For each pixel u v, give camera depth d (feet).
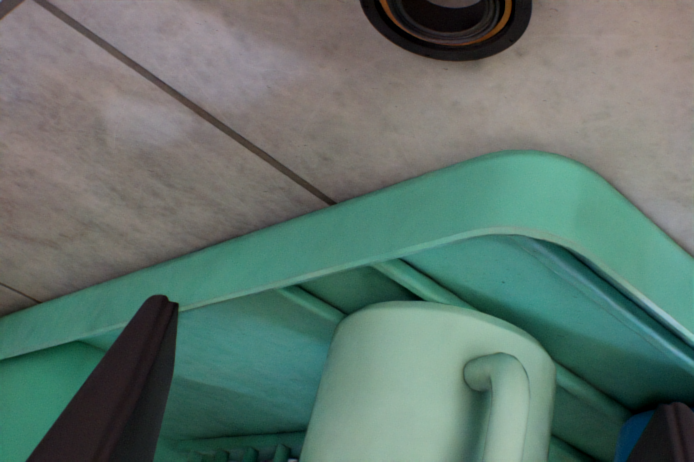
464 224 0.718
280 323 1.169
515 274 0.910
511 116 0.730
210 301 0.957
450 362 0.920
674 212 0.800
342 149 0.827
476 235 0.708
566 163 0.720
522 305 0.969
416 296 1.007
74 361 1.402
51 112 0.880
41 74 0.825
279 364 1.313
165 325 0.295
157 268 1.086
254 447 1.681
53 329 1.228
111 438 0.259
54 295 1.341
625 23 0.614
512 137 0.755
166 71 0.779
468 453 0.882
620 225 0.737
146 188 0.977
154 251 1.121
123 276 1.156
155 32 0.734
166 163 0.920
